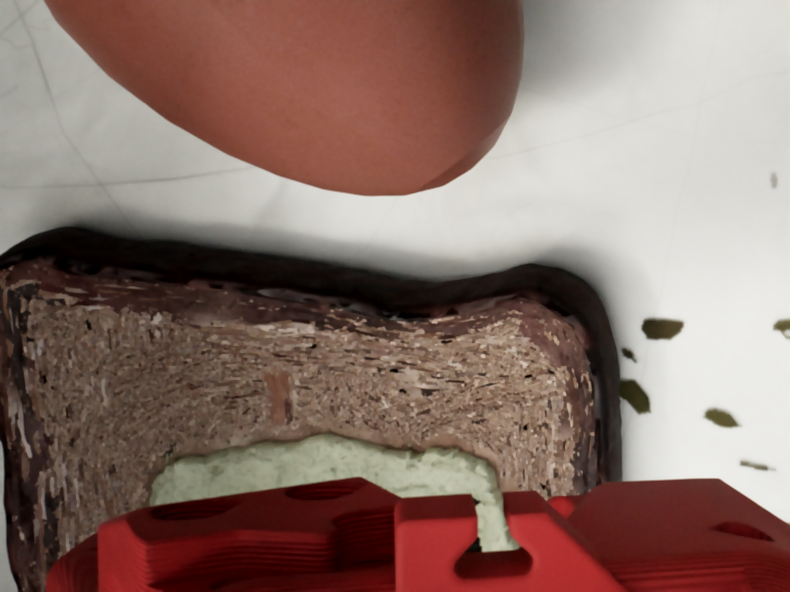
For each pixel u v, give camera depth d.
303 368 0.241
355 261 0.251
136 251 0.245
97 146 0.249
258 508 0.115
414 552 0.098
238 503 0.117
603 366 0.239
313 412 0.243
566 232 0.246
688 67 0.238
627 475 0.257
